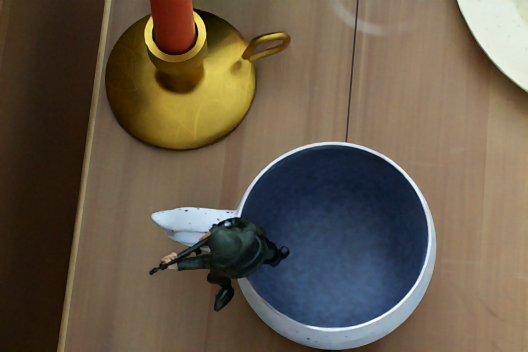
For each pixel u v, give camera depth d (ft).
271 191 2.489
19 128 2.724
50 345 3.321
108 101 2.670
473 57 2.699
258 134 2.653
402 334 2.549
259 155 2.642
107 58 2.694
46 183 3.071
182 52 2.473
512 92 2.680
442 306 2.563
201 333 2.547
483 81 2.686
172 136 2.623
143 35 2.677
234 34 2.681
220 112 2.635
